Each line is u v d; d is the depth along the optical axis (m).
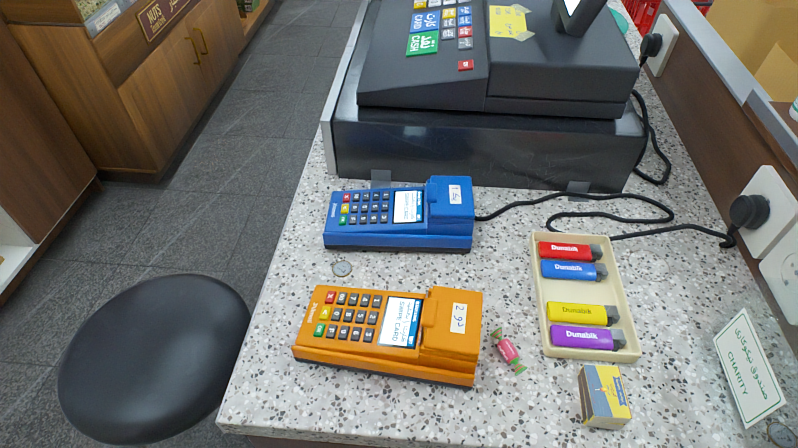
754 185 0.578
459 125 0.625
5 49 1.479
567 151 0.636
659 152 0.744
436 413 0.469
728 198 0.641
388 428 0.459
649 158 0.743
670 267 0.595
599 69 0.576
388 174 0.692
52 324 1.555
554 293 0.564
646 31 1.340
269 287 0.573
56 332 1.534
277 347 0.518
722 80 0.665
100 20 1.547
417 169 0.683
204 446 1.294
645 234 0.607
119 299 0.890
